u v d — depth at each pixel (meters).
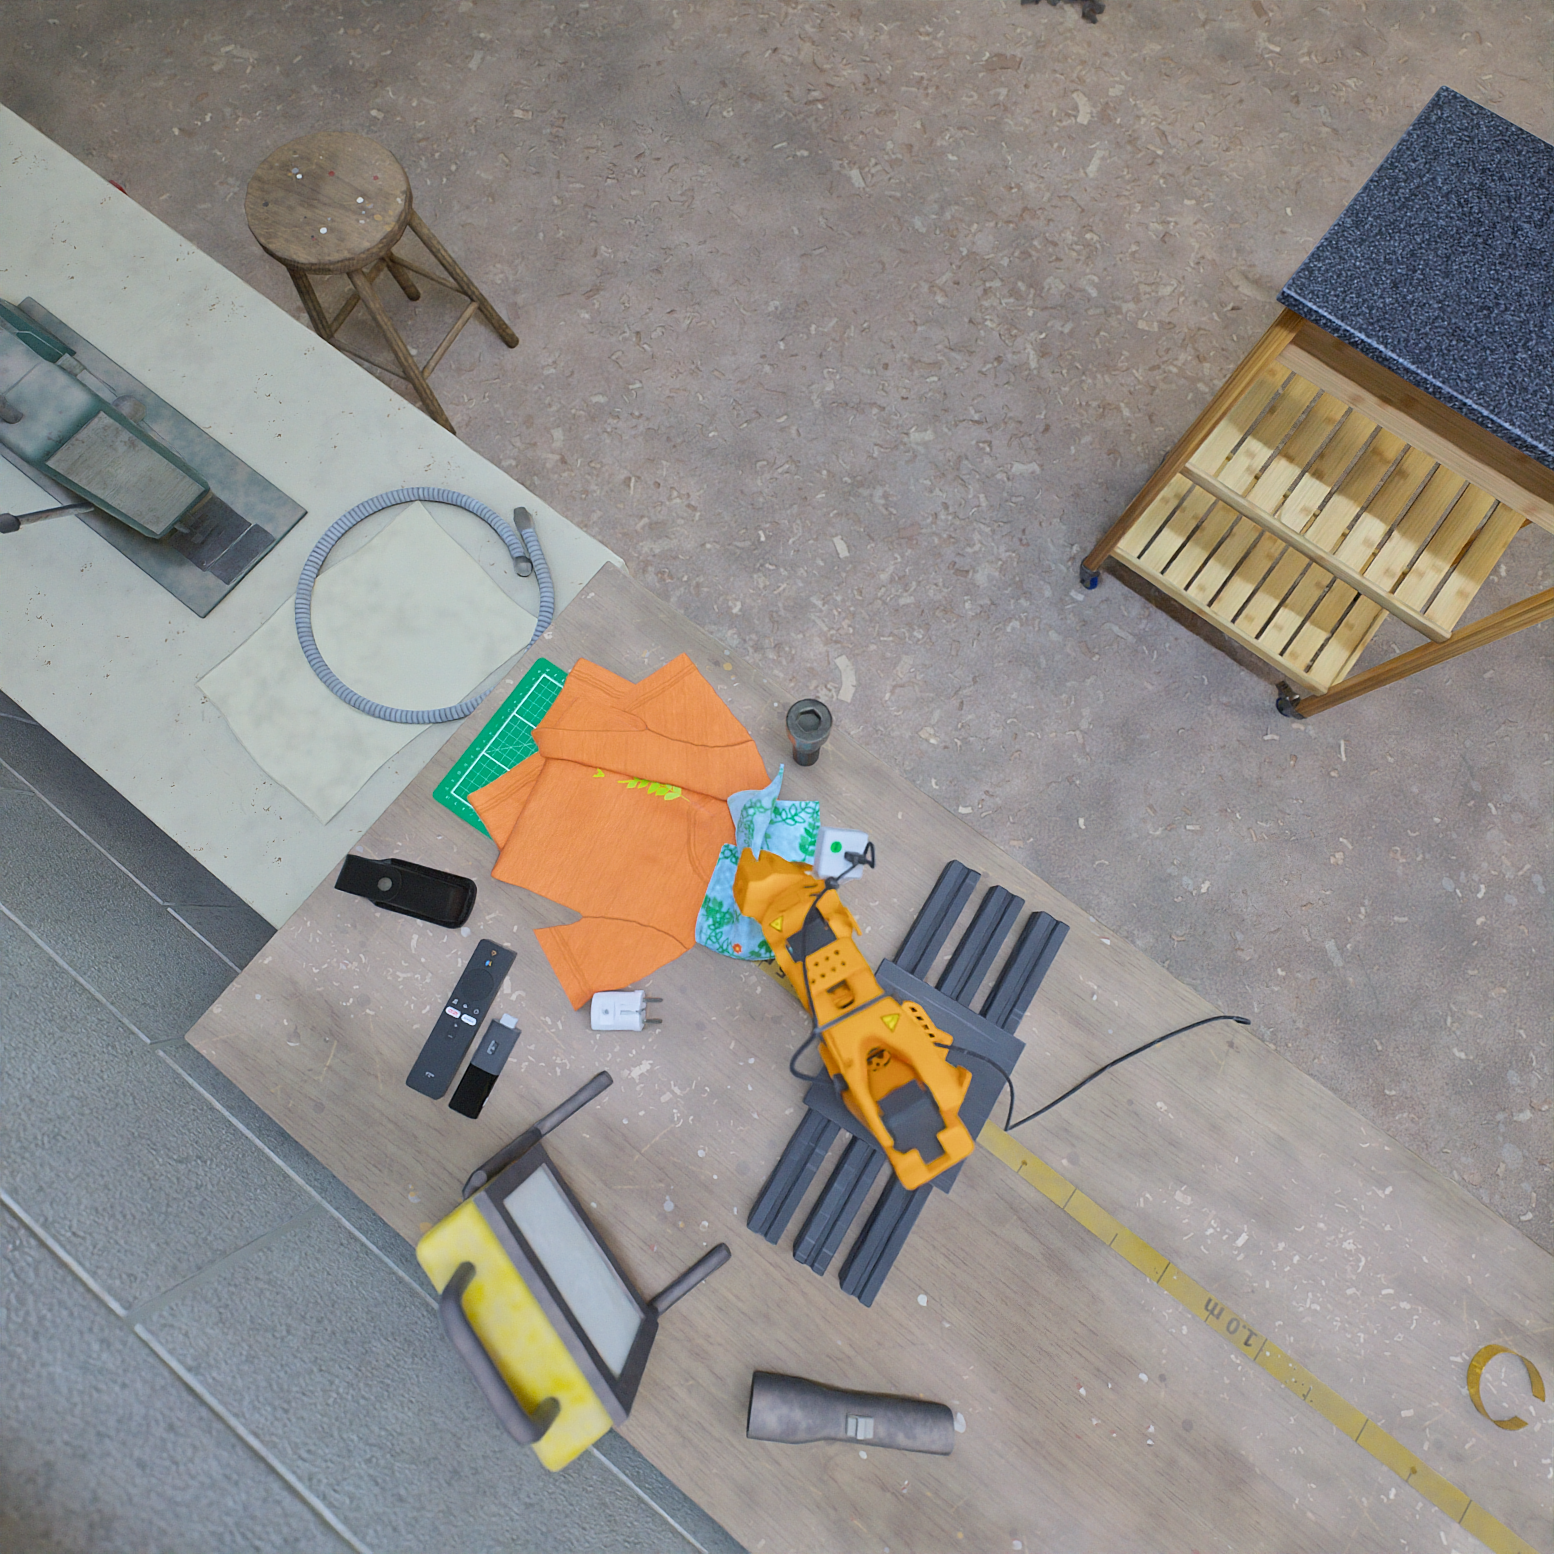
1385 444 1.392
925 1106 0.496
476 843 0.810
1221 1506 0.693
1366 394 1.075
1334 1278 0.729
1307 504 1.368
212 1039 0.771
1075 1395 0.710
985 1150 0.751
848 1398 0.688
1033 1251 0.734
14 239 1.098
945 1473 0.698
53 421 0.757
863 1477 0.698
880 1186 0.745
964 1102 0.726
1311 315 1.006
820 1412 0.675
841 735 0.833
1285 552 1.686
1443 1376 0.713
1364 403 1.087
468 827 0.813
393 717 0.944
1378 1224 0.739
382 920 0.794
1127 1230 0.736
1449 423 1.036
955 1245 0.735
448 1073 0.752
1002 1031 0.738
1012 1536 0.689
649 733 0.817
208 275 1.086
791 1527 0.690
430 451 1.032
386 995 0.780
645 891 0.797
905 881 0.802
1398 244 1.014
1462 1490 0.696
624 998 0.748
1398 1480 0.697
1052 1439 0.703
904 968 0.755
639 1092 0.762
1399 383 1.036
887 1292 0.727
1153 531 1.692
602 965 0.783
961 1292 0.727
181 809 0.938
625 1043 0.771
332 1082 0.763
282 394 1.049
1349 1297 0.726
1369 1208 0.741
